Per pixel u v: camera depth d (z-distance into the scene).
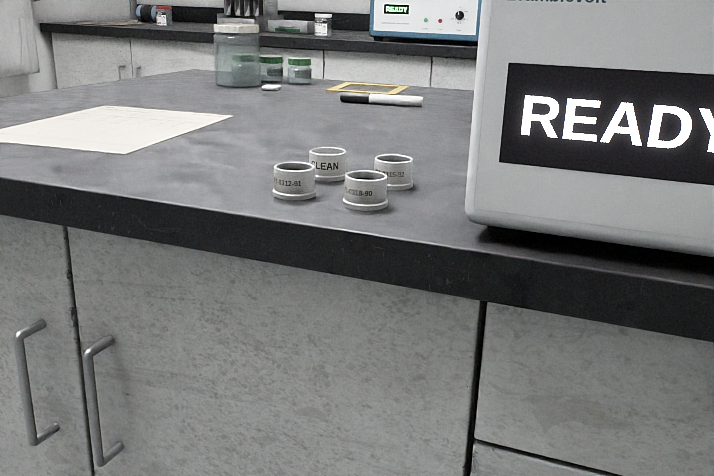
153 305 0.697
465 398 0.597
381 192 0.611
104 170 0.715
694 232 0.475
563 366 0.555
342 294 0.611
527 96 0.489
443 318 0.582
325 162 0.694
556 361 0.556
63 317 0.749
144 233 0.635
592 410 0.557
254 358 0.669
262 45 2.884
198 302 0.674
